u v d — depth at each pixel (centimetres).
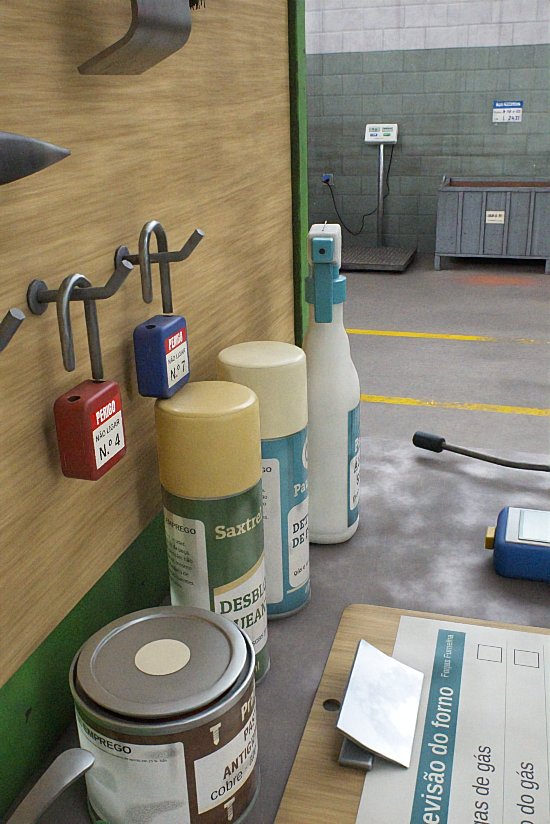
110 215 47.1
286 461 57.6
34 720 48.0
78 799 46.8
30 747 47.9
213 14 58.6
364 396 352.1
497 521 69.8
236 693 41.8
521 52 570.2
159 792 41.4
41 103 39.8
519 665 55.8
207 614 47.4
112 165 46.8
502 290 519.3
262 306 74.9
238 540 50.4
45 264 41.3
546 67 568.9
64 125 41.8
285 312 82.0
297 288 84.1
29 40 38.5
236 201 66.2
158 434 49.1
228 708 41.5
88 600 53.0
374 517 76.0
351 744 48.9
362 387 362.7
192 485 48.5
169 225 54.7
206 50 58.0
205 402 48.8
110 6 45.1
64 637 50.5
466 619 60.8
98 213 45.8
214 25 59.0
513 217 551.9
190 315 59.3
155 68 50.8
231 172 64.6
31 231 39.9
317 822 44.5
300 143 79.2
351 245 655.1
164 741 40.2
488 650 57.4
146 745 40.3
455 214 563.0
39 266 40.8
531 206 545.3
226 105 62.5
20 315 30.7
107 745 41.1
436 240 573.3
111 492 50.1
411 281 549.7
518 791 46.0
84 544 47.4
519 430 313.7
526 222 550.4
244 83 65.7
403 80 599.5
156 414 48.8
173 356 49.4
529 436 308.2
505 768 47.6
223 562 50.5
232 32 62.4
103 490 49.1
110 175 46.7
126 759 40.9
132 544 58.5
